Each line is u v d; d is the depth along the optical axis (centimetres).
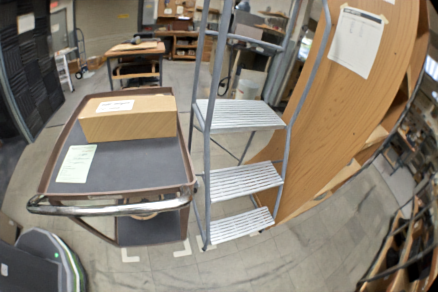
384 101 28.6
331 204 125.6
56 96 159.3
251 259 87.3
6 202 55.6
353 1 24.2
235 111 74.0
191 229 99.9
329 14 35.0
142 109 40.5
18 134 105.0
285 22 170.3
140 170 37.9
